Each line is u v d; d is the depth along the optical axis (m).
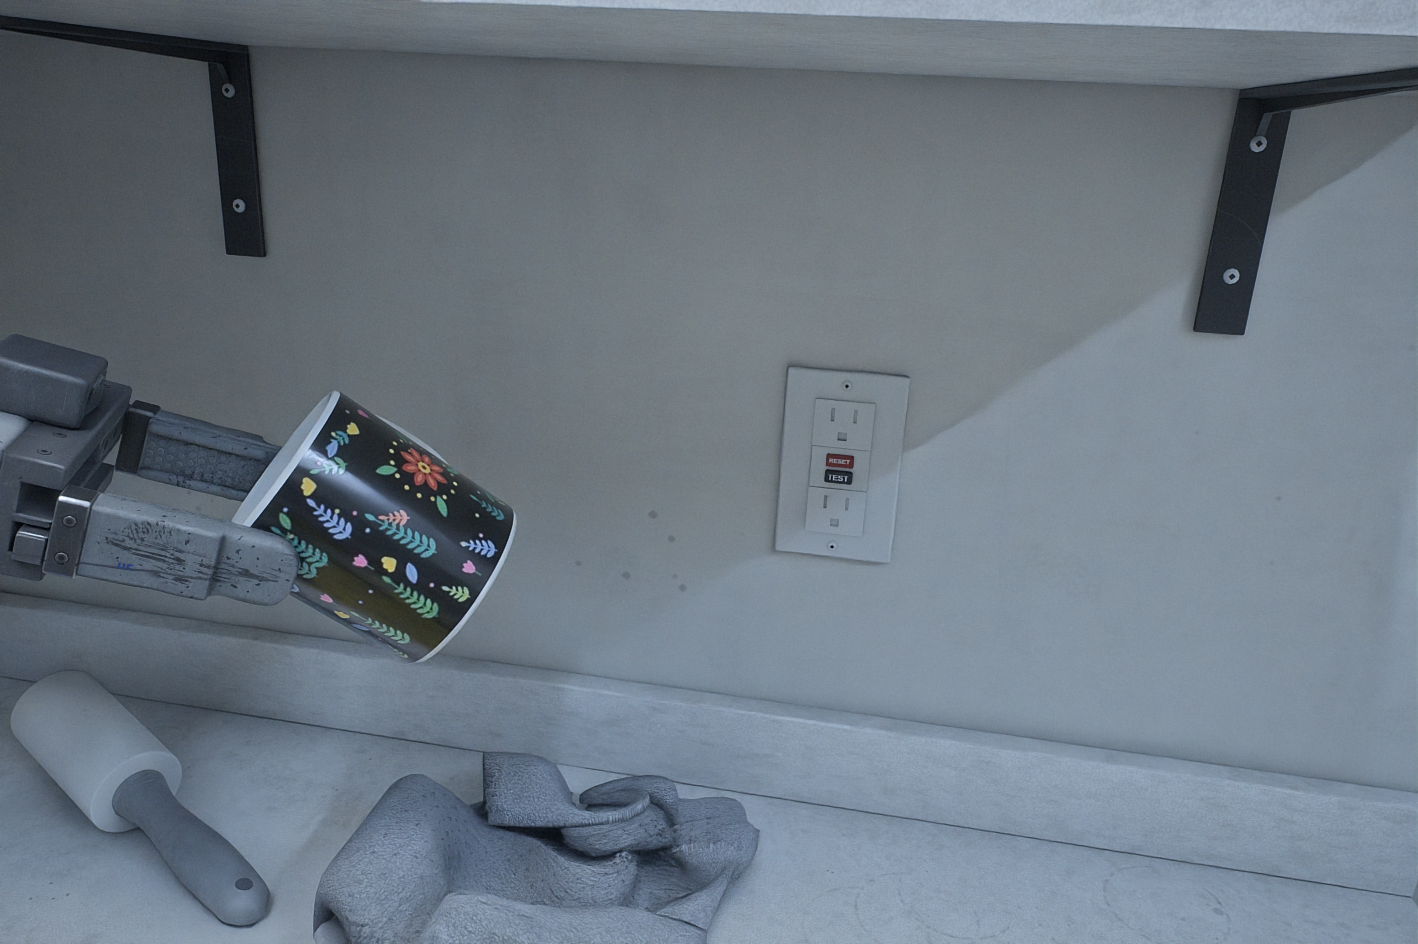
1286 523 0.583
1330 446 0.567
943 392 0.597
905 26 0.287
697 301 0.607
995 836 0.651
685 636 0.675
